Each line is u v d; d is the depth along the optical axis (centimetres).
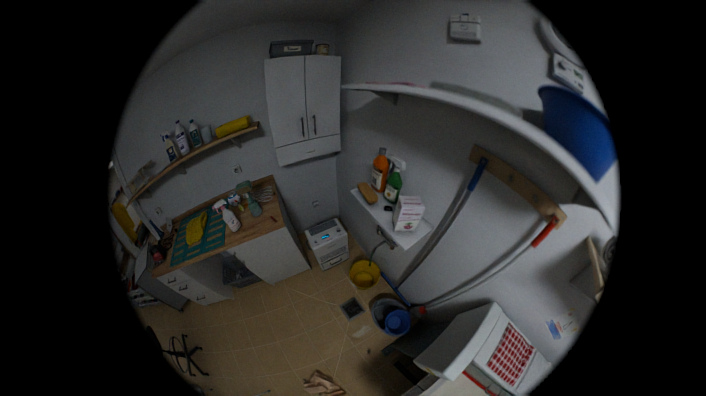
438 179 57.2
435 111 46.1
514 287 31.2
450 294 66.8
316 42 65.9
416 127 56.8
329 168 149.8
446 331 48.2
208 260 84.2
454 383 18.2
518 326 23.5
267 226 78.9
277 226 80.3
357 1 30.7
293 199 144.8
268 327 84.9
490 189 38.4
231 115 66.2
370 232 134.2
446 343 37.0
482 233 44.7
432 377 24.9
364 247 162.5
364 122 86.0
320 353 76.5
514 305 29.4
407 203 55.5
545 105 8.4
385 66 53.7
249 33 33.0
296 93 69.2
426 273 82.2
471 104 16.9
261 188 107.0
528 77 12.2
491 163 34.4
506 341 18.9
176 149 42.8
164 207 45.7
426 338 59.1
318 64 63.5
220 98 52.7
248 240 71.3
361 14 41.3
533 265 24.4
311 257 156.0
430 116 48.9
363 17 42.2
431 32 27.3
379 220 69.1
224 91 51.8
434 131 50.4
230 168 86.8
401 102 57.4
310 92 73.6
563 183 13.6
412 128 58.8
